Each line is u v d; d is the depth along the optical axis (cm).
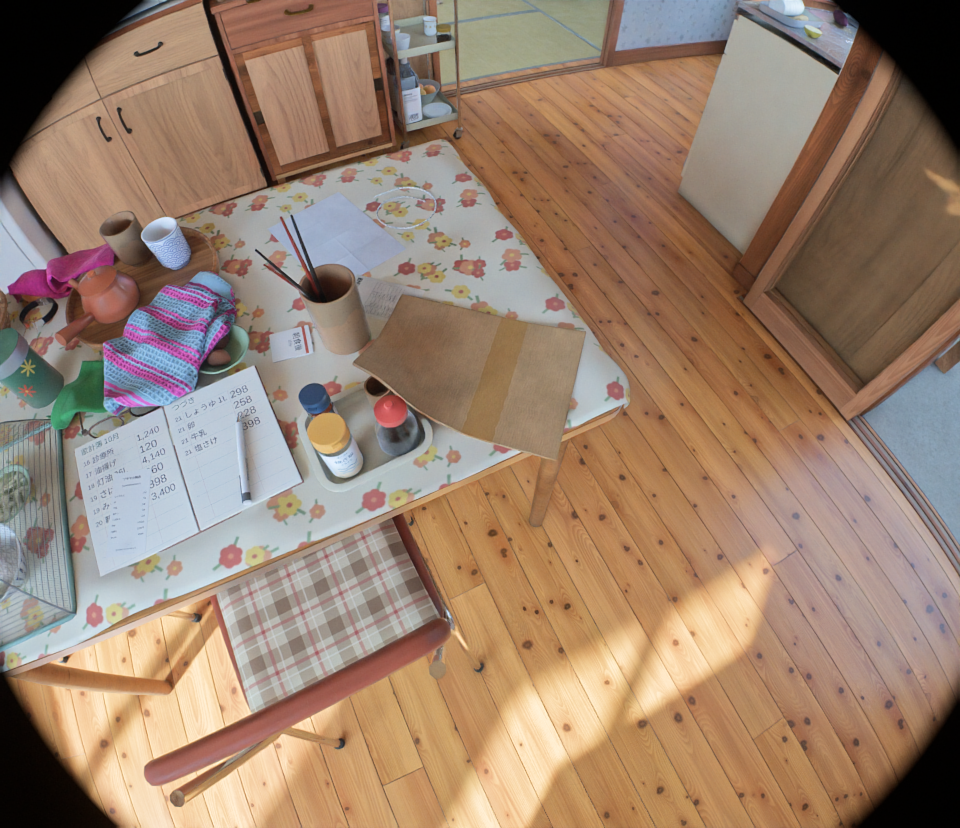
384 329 76.1
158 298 77.2
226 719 108.2
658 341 165.9
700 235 193.8
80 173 153.6
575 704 112.1
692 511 136.2
